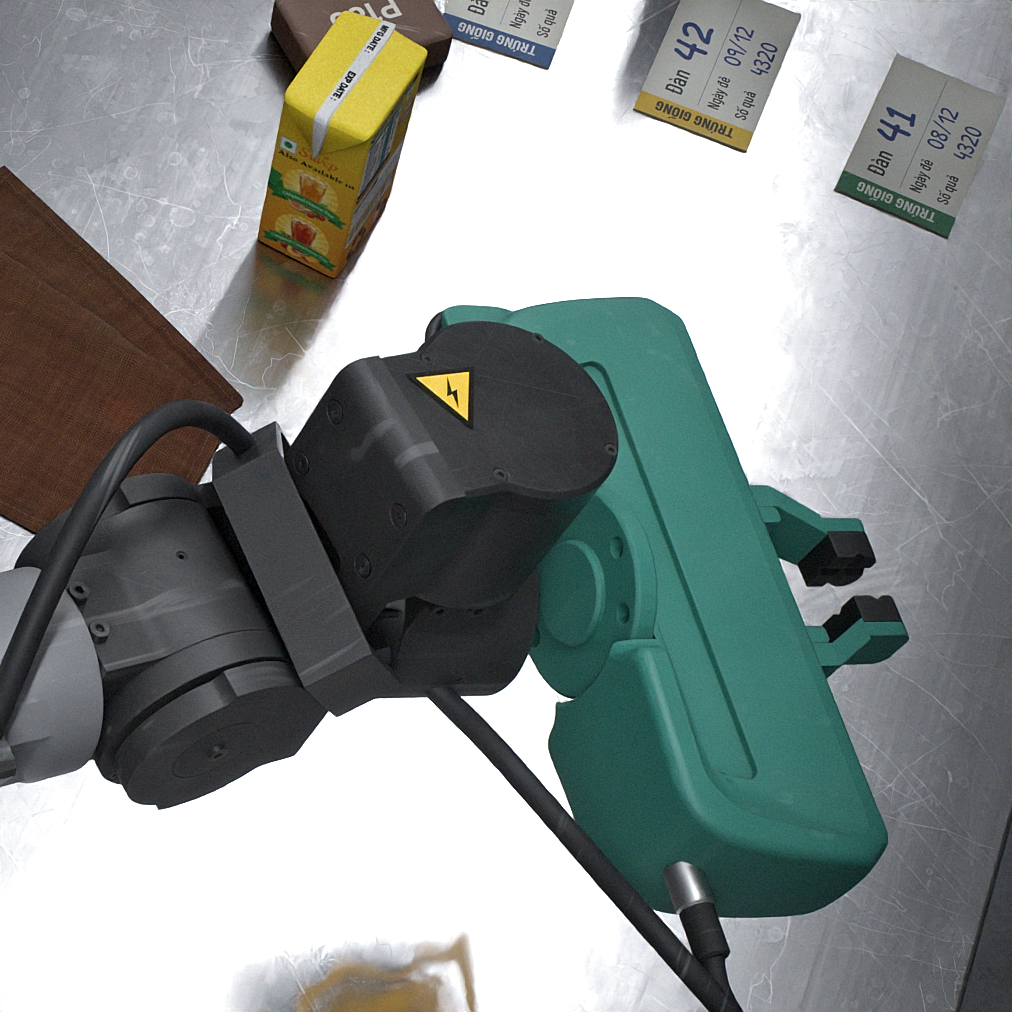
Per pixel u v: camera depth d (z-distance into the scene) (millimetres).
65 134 1222
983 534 1153
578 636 798
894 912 1066
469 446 695
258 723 716
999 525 1155
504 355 720
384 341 1180
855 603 833
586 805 785
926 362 1194
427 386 702
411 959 1043
